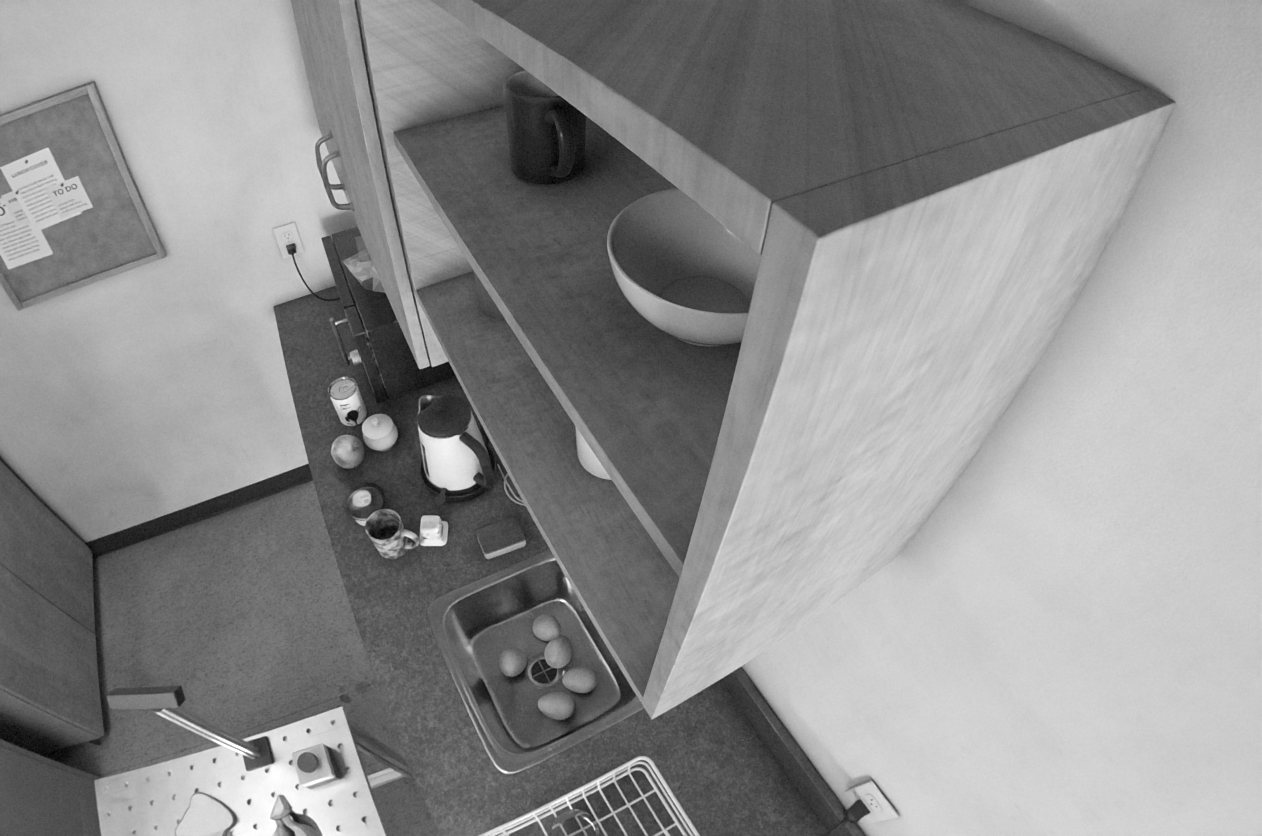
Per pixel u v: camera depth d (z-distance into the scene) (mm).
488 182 625
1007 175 181
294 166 1691
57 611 1622
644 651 509
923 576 557
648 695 455
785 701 921
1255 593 256
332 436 1544
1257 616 255
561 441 683
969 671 521
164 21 1280
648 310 405
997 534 459
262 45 1447
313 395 1645
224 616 1984
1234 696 268
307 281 1935
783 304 166
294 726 1057
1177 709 311
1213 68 229
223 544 2208
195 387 1936
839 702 766
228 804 917
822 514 302
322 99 1226
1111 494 353
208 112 1473
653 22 272
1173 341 293
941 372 264
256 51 1448
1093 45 287
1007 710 480
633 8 289
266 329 1957
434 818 900
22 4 1064
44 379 1610
